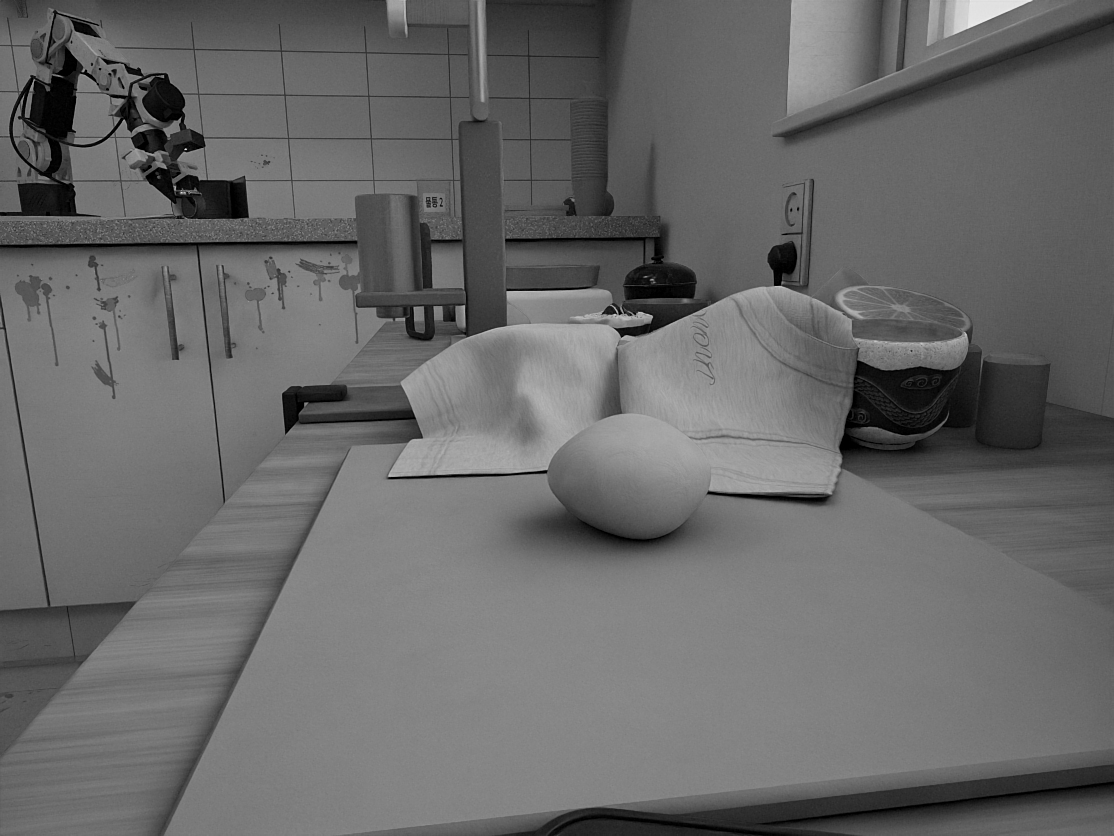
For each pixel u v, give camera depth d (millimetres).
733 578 241
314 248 1427
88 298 1391
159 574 1509
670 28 1419
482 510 309
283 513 334
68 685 201
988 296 619
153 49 1811
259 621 234
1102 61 504
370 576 247
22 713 1406
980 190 623
